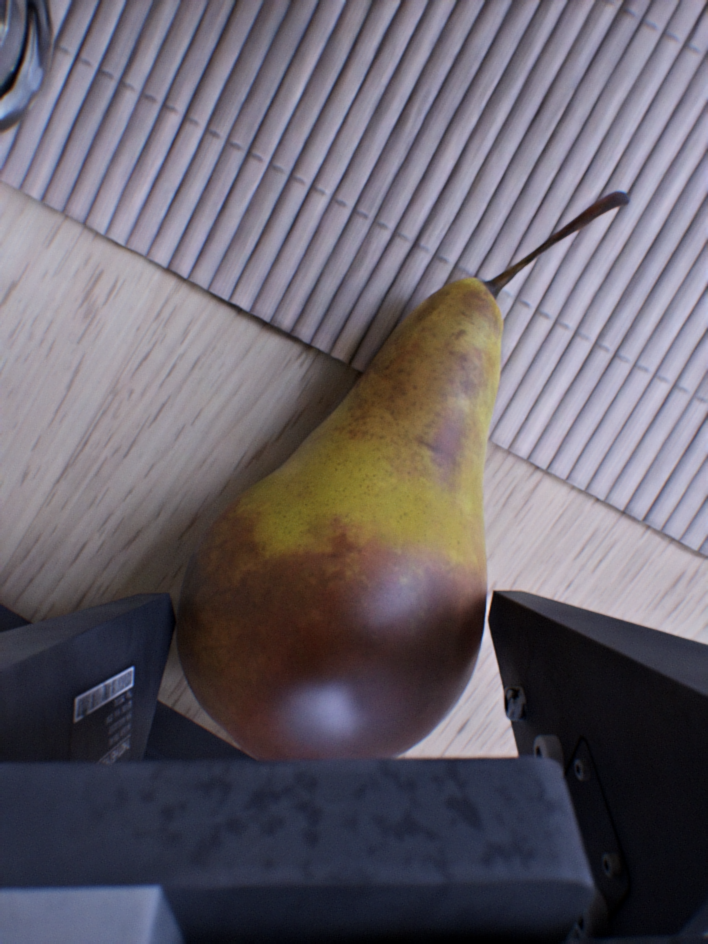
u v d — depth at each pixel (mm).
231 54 163
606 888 81
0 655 78
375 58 162
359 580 118
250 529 130
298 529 126
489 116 164
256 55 163
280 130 165
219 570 127
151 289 174
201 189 168
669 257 168
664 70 162
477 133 165
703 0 159
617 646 81
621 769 77
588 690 87
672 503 178
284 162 166
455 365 143
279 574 121
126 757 110
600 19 160
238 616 121
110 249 173
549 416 175
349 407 147
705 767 59
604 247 168
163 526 184
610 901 80
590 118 164
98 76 164
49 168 167
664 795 67
